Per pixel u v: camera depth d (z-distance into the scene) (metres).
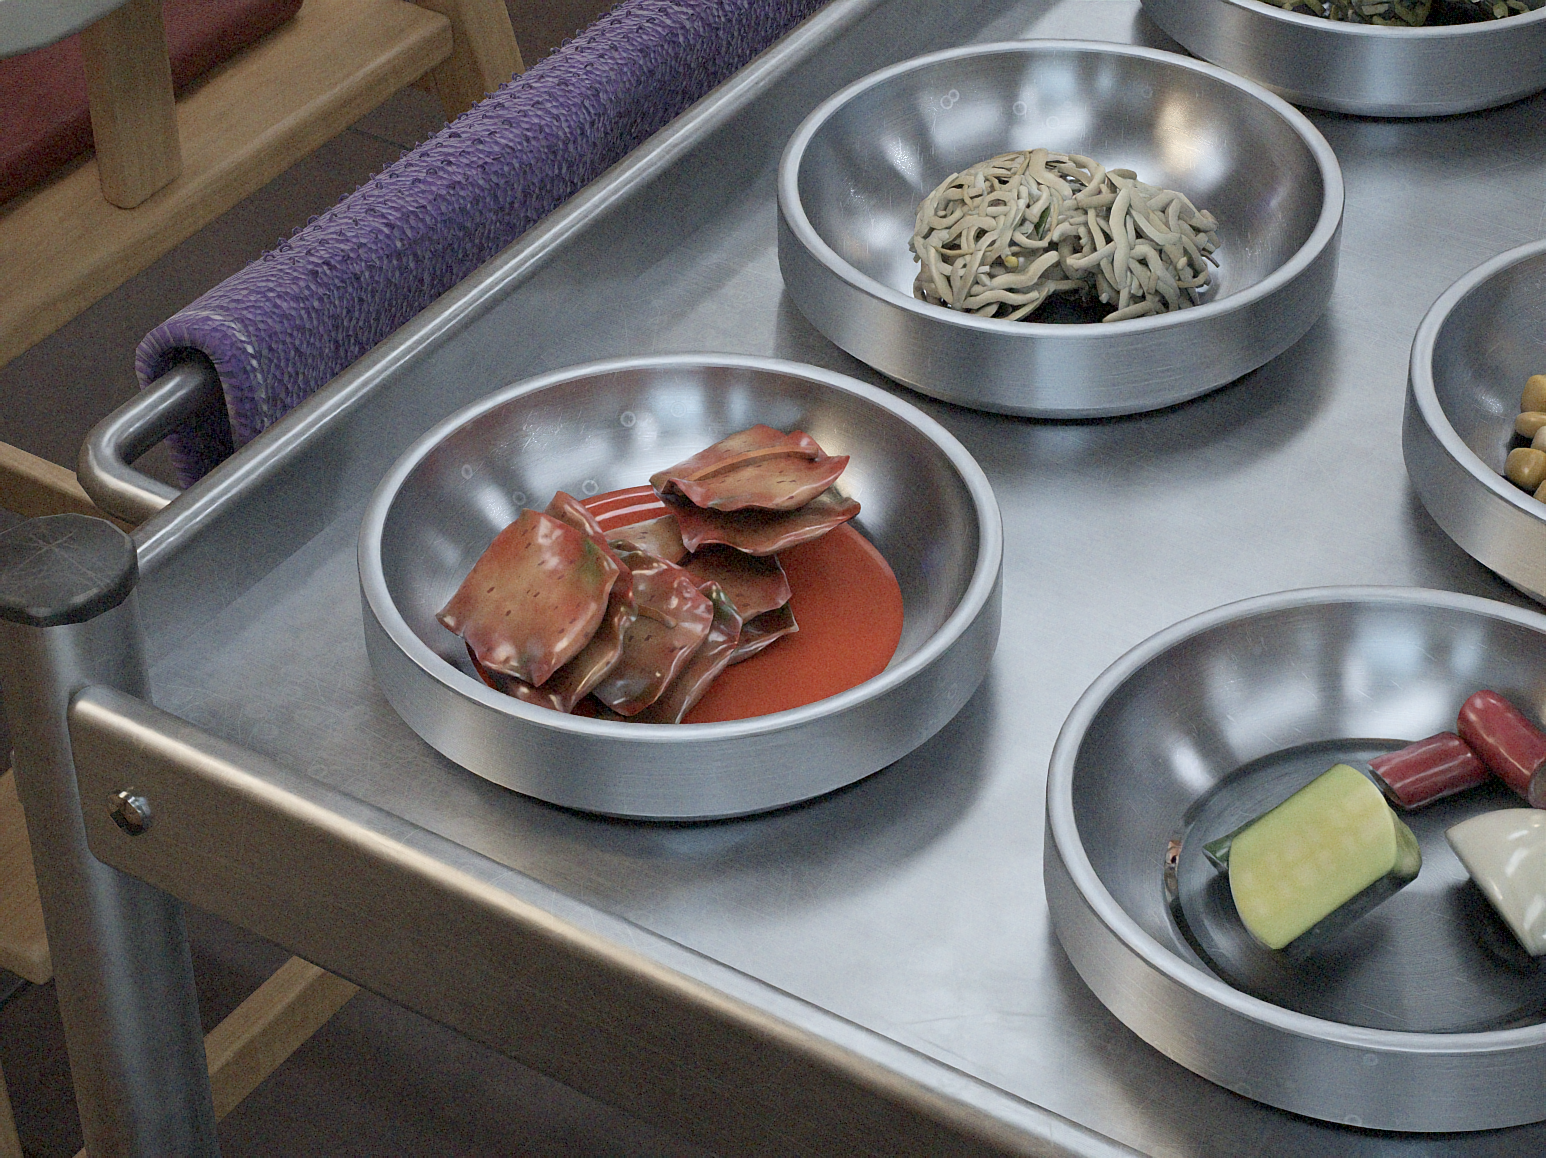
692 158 0.753
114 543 0.616
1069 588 0.668
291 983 1.475
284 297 0.732
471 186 0.770
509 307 0.713
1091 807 0.596
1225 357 0.700
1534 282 0.710
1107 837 0.596
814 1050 0.548
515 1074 1.755
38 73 1.372
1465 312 0.698
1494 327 0.705
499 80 1.464
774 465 0.655
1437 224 0.762
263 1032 1.460
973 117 0.773
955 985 0.588
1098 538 0.680
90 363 2.231
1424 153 0.784
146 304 2.281
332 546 0.681
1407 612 0.625
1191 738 0.618
